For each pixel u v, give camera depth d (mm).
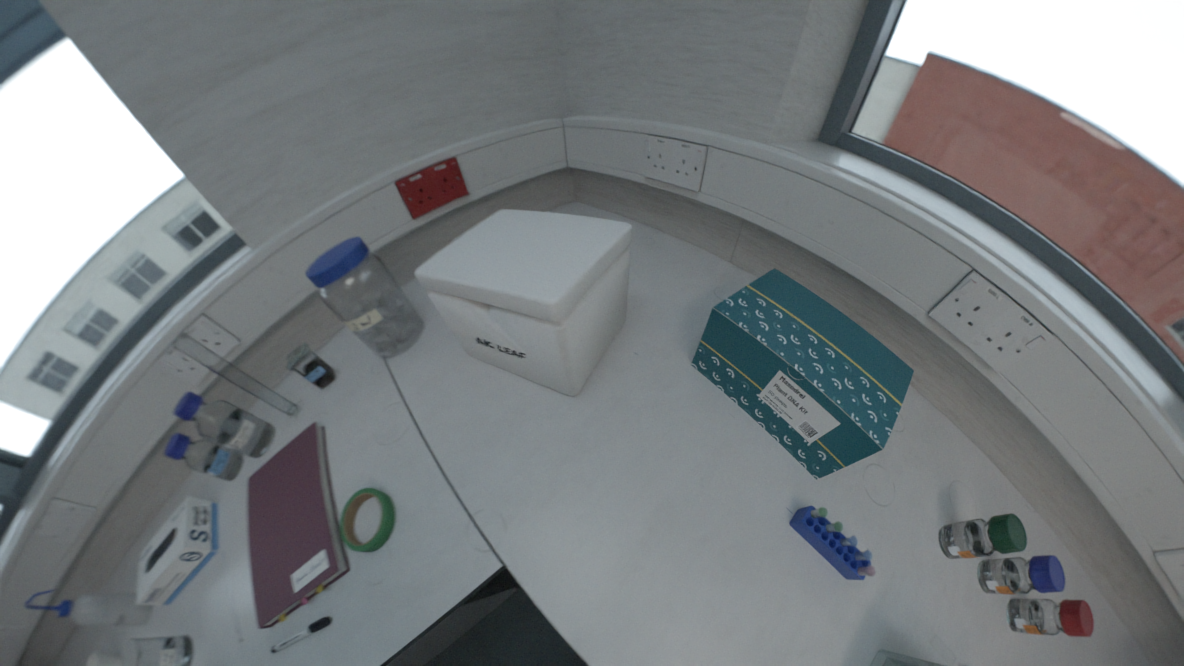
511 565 299
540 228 318
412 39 242
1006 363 196
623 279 365
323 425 411
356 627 259
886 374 254
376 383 445
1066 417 146
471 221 611
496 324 316
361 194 366
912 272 256
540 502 333
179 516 263
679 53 283
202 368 304
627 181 585
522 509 330
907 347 353
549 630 967
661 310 479
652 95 375
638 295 502
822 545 263
